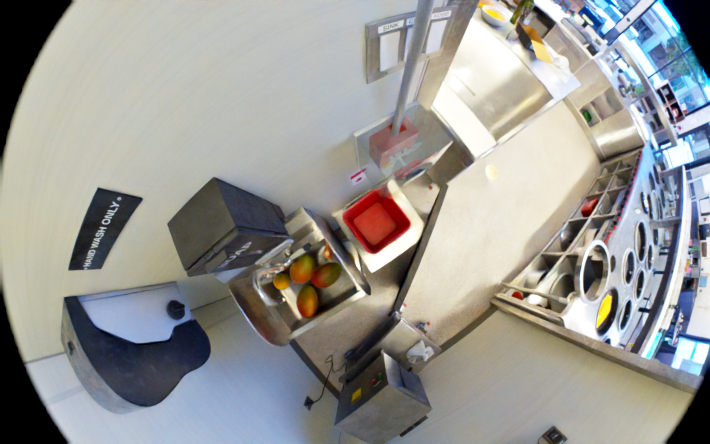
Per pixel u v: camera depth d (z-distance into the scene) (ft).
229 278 2.168
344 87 0.921
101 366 0.383
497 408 2.345
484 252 5.575
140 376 0.623
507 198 5.707
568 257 4.102
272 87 0.669
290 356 4.634
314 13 0.456
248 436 1.927
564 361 2.159
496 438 1.787
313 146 1.276
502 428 1.898
